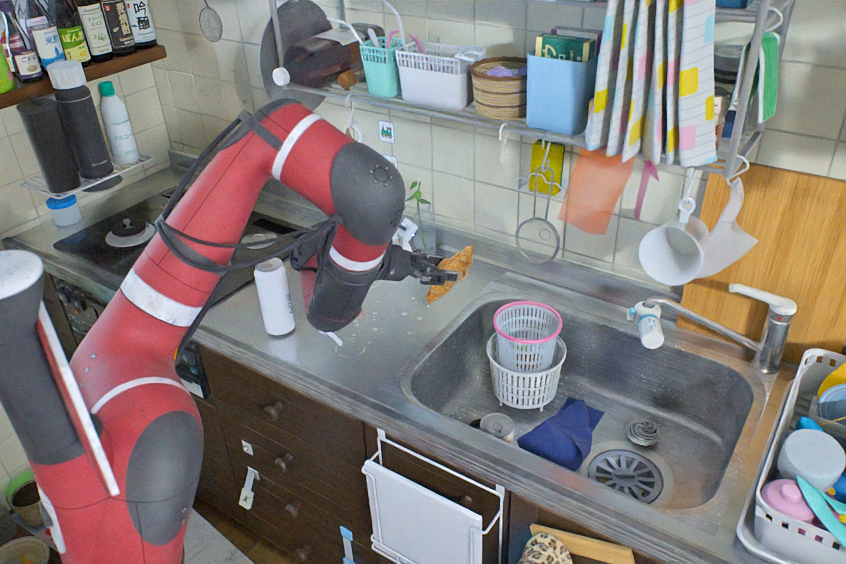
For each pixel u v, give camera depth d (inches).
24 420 27.92
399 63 55.35
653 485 56.45
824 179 48.75
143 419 32.34
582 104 47.74
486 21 58.08
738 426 55.10
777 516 38.93
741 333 56.52
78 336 79.45
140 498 31.30
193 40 79.12
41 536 82.70
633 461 56.93
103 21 75.36
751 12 39.67
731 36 48.42
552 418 60.70
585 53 46.59
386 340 59.39
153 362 35.98
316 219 77.96
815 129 48.28
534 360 60.20
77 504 30.51
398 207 36.81
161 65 84.39
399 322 61.45
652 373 59.83
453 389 62.93
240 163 36.14
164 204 81.78
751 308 55.24
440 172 68.47
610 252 62.02
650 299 52.70
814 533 38.13
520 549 51.77
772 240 52.29
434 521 51.95
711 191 53.34
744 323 56.04
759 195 51.53
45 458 29.06
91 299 72.42
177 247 36.34
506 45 58.11
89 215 80.65
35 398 27.42
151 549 32.00
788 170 50.16
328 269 42.14
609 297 63.26
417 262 56.98
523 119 52.24
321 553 71.11
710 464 56.12
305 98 65.04
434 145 67.22
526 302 61.32
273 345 59.34
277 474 68.12
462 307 63.01
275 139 35.85
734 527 42.82
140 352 36.25
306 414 59.67
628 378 61.40
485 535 53.42
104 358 35.68
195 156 88.50
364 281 42.61
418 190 67.79
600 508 44.08
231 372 63.48
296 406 59.96
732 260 49.31
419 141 68.02
